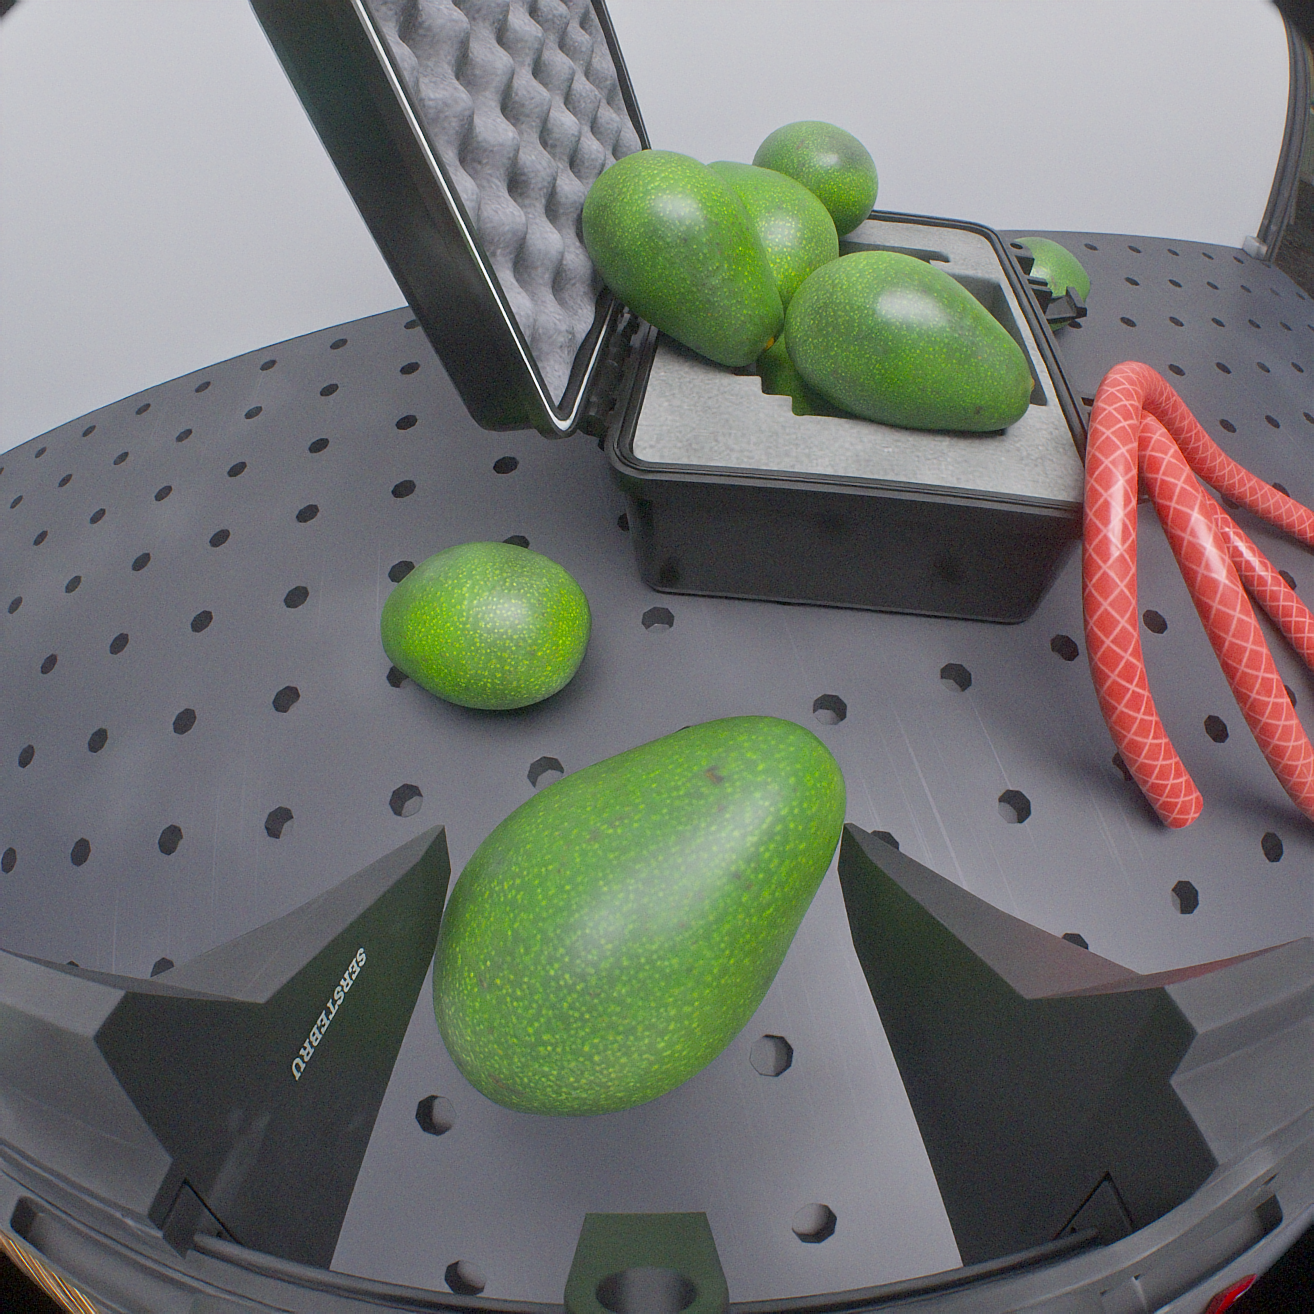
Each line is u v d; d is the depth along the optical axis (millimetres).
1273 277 438
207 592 299
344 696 261
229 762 248
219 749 251
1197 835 202
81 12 188
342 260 388
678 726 245
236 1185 54
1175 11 274
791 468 218
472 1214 160
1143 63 324
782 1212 156
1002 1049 68
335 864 223
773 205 237
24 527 349
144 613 295
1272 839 198
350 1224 156
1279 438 313
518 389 194
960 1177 72
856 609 267
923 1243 145
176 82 262
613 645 265
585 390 231
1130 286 405
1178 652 243
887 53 334
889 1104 171
